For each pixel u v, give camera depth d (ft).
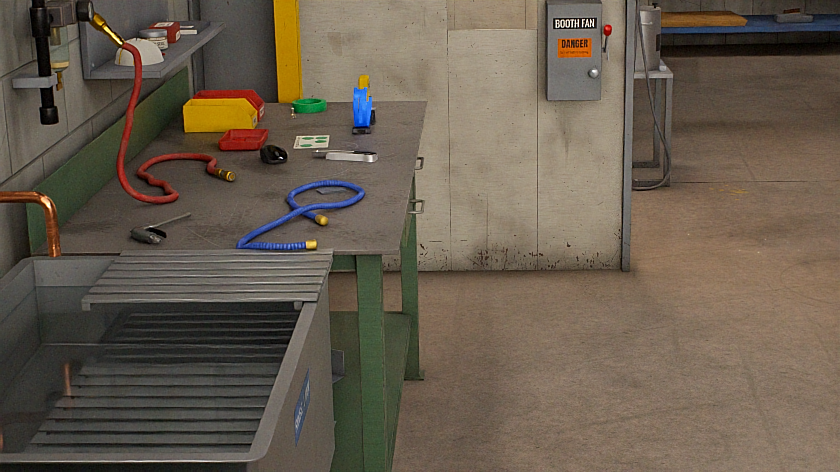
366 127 12.677
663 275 17.886
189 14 15.106
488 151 17.815
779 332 15.790
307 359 7.760
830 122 26.766
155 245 9.359
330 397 8.899
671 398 14.039
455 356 15.294
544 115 17.657
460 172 17.906
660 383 14.423
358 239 9.389
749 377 14.526
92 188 10.677
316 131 12.827
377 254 9.153
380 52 17.523
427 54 17.506
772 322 16.111
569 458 12.755
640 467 12.544
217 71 15.667
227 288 8.138
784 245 19.038
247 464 6.003
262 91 15.708
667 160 22.159
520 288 17.509
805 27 34.009
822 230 19.697
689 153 24.503
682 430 13.291
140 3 12.729
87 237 9.584
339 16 17.421
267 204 10.332
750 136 25.725
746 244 19.123
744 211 20.754
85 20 9.917
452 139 17.791
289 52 14.546
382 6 17.364
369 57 17.547
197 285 8.255
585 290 17.376
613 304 16.843
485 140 17.777
